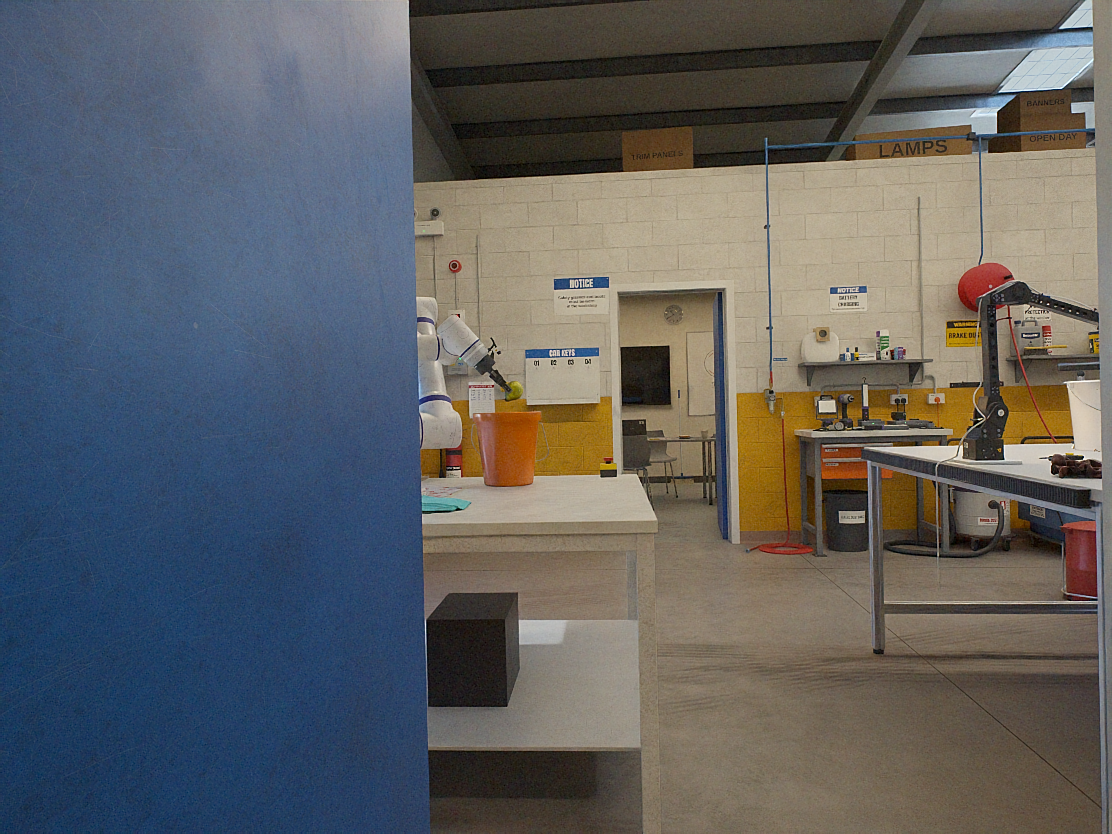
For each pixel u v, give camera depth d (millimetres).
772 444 6075
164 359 454
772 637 3650
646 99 8949
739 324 6090
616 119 9342
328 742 637
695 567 5251
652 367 10839
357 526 699
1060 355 5632
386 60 790
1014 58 8198
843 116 9082
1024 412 5905
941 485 5470
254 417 543
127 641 420
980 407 2483
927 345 5964
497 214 6254
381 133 773
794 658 3344
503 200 6249
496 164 10691
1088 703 2779
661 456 9553
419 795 832
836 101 9067
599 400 6181
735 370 6090
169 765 450
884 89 8806
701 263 6112
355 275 707
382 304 766
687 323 10868
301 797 594
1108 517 934
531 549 1961
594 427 6198
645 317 10919
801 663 3278
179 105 473
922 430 5439
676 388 10889
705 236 6108
